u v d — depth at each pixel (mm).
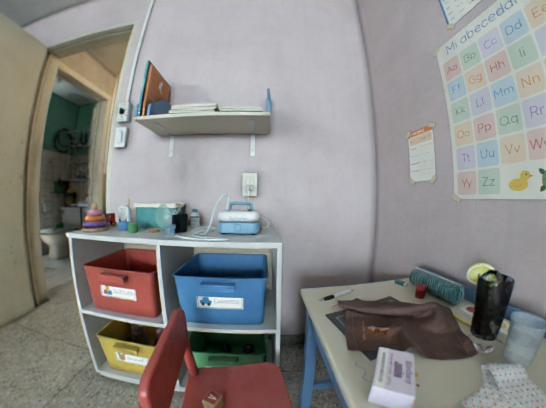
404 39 669
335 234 1009
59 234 1852
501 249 356
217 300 636
